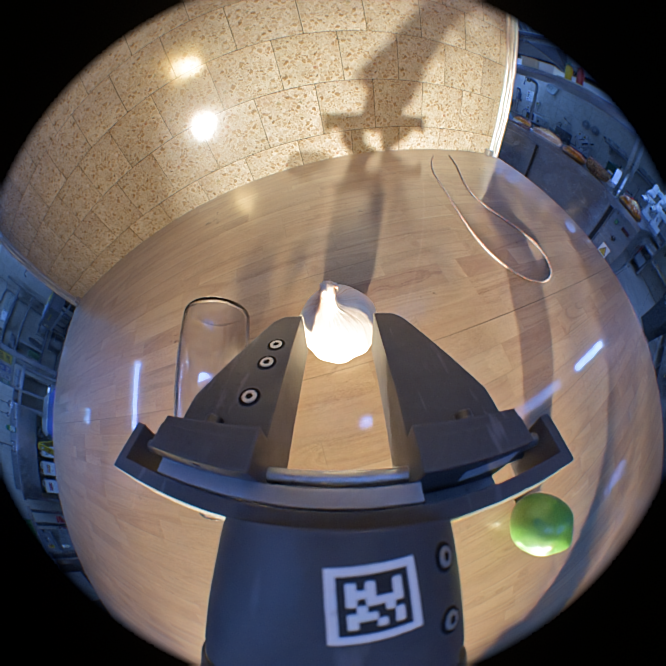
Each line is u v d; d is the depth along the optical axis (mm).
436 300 167
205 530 105
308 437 137
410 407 57
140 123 130
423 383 65
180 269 245
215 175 295
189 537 100
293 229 234
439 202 228
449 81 167
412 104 230
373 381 147
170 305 217
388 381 75
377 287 181
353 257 200
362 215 229
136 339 206
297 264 206
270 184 310
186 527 105
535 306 148
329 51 128
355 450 129
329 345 127
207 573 81
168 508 113
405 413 55
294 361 89
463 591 54
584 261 158
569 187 554
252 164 303
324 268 199
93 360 212
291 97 202
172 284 234
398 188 250
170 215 325
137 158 183
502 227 198
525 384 123
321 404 146
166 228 330
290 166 330
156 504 114
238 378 72
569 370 115
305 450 133
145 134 154
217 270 225
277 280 201
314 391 150
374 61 148
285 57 128
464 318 157
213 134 221
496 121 229
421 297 171
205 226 285
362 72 170
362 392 145
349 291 132
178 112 153
